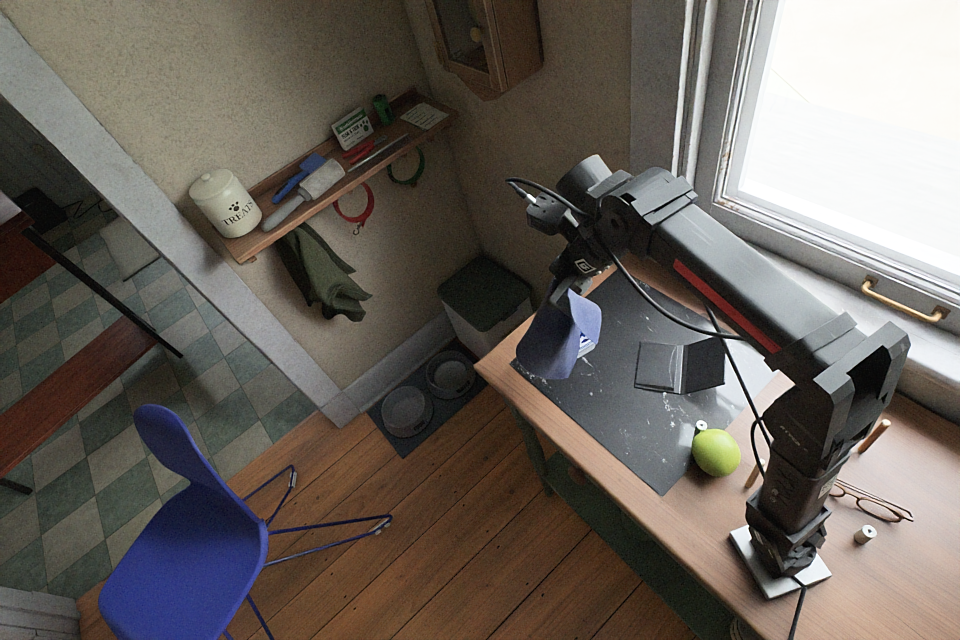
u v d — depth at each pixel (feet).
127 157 3.486
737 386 2.864
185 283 9.137
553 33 3.091
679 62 2.475
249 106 3.860
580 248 2.069
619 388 3.028
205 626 3.849
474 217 5.941
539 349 2.808
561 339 2.757
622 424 2.886
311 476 6.109
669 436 2.781
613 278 3.554
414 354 6.614
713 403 2.836
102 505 6.571
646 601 4.531
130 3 3.128
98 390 7.162
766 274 1.427
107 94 3.287
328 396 5.996
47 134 3.157
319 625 5.055
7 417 7.229
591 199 1.819
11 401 8.270
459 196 5.728
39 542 6.450
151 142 3.580
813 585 2.233
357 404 6.413
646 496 2.624
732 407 2.797
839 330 1.302
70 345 8.815
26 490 6.922
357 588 5.187
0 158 10.954
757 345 1.449
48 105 3.090
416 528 5.423
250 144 4.009
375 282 5.604
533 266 5.512
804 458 1.461
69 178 11.898
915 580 2.162
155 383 7.733
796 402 1.351
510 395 3.179
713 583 2.325
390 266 5.621
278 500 6.015
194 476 4.196
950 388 2.343
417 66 4.567
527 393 3.160
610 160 3.422
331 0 3.835
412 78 4.597
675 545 2.455
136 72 3.322
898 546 2.247
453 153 5.282
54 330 9.201
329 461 6.178
